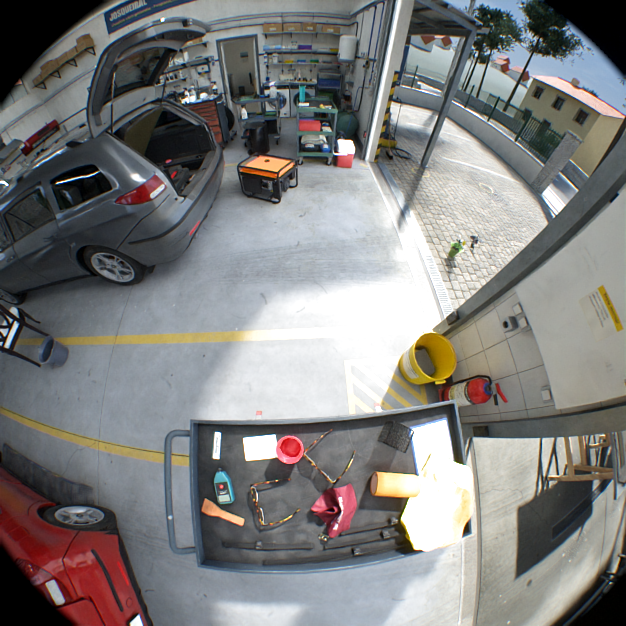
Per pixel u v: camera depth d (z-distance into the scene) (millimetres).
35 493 610
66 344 1479
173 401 1416
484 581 854
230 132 3366
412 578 943
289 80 3424
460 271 2156
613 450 668
